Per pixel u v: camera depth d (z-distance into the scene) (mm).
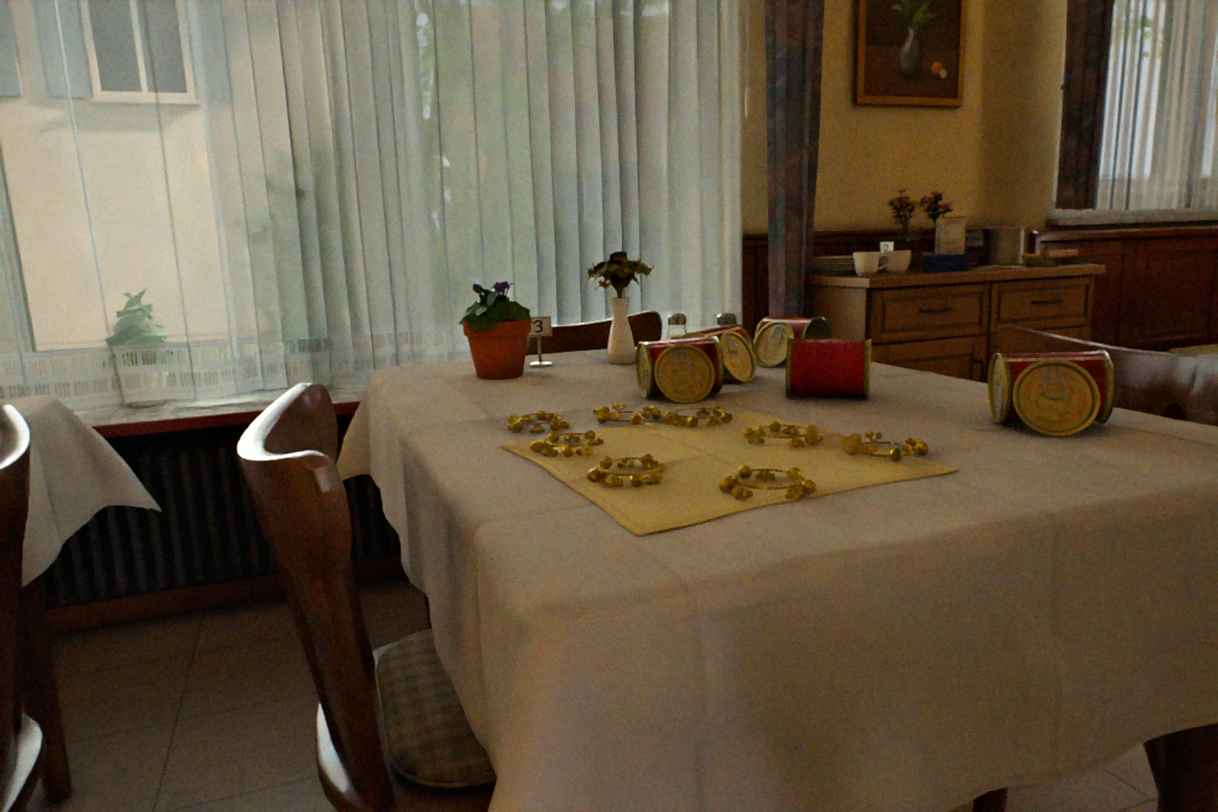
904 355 2496
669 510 735
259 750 1688
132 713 1842
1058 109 3167
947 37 2920
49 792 1537
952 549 649
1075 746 716
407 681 996
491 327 1450
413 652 1067
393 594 2430
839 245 2911
